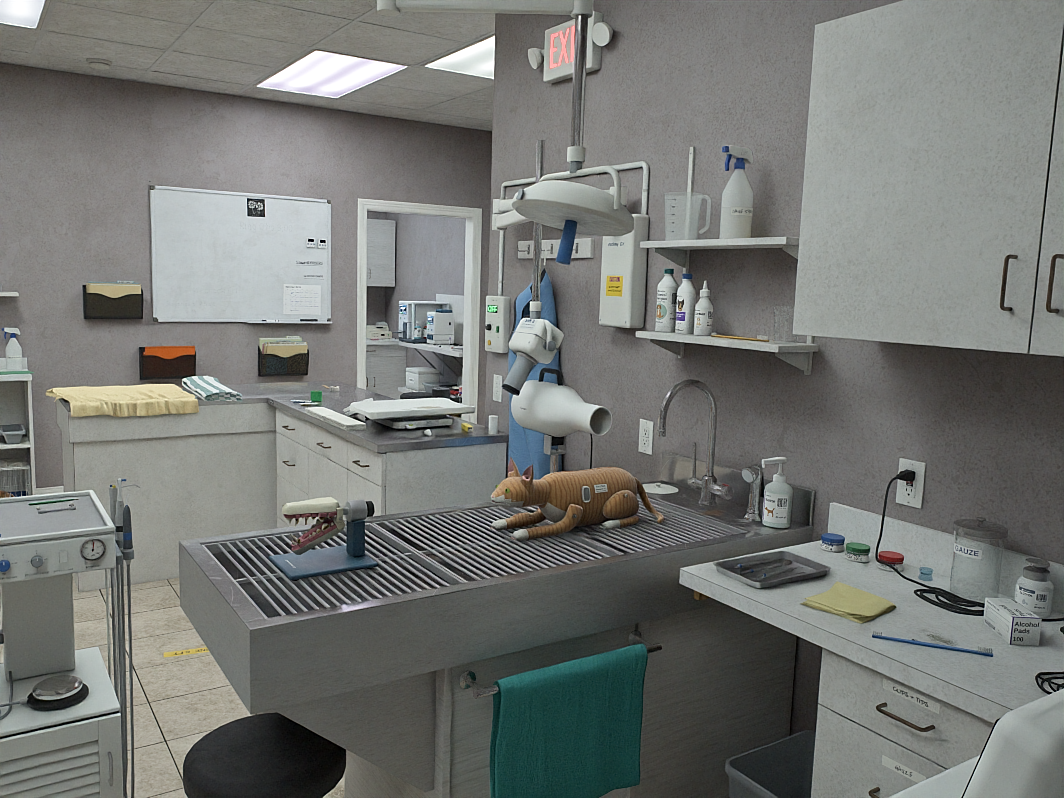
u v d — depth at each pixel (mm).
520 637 1935
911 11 1785
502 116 3708
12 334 5430
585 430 2796
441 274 8568
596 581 2033
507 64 3657
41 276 5548
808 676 2473
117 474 4295
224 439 4551
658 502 2661
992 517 2008
